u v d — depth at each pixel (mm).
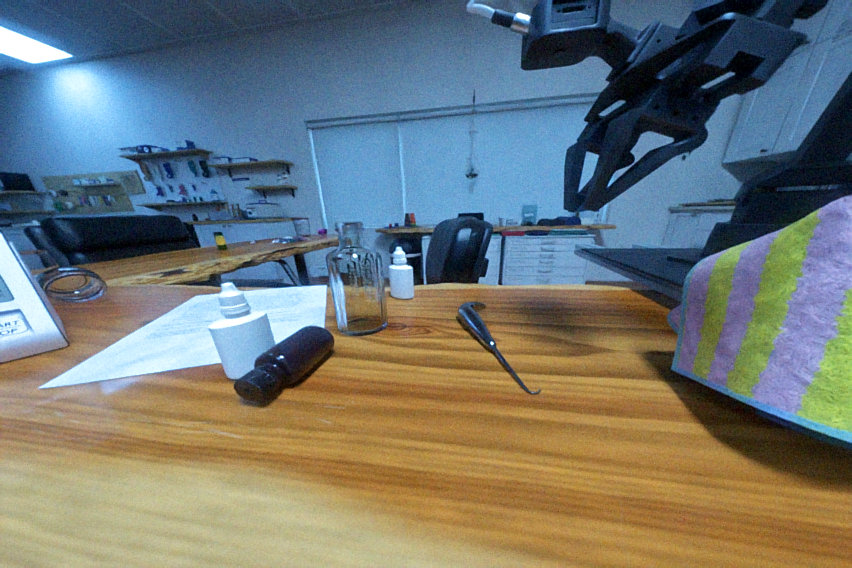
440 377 220
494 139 2507
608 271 2696
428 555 106
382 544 110
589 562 103
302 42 2407
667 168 2298
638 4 1961
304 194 2936
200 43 2551
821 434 153
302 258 1966
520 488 131
